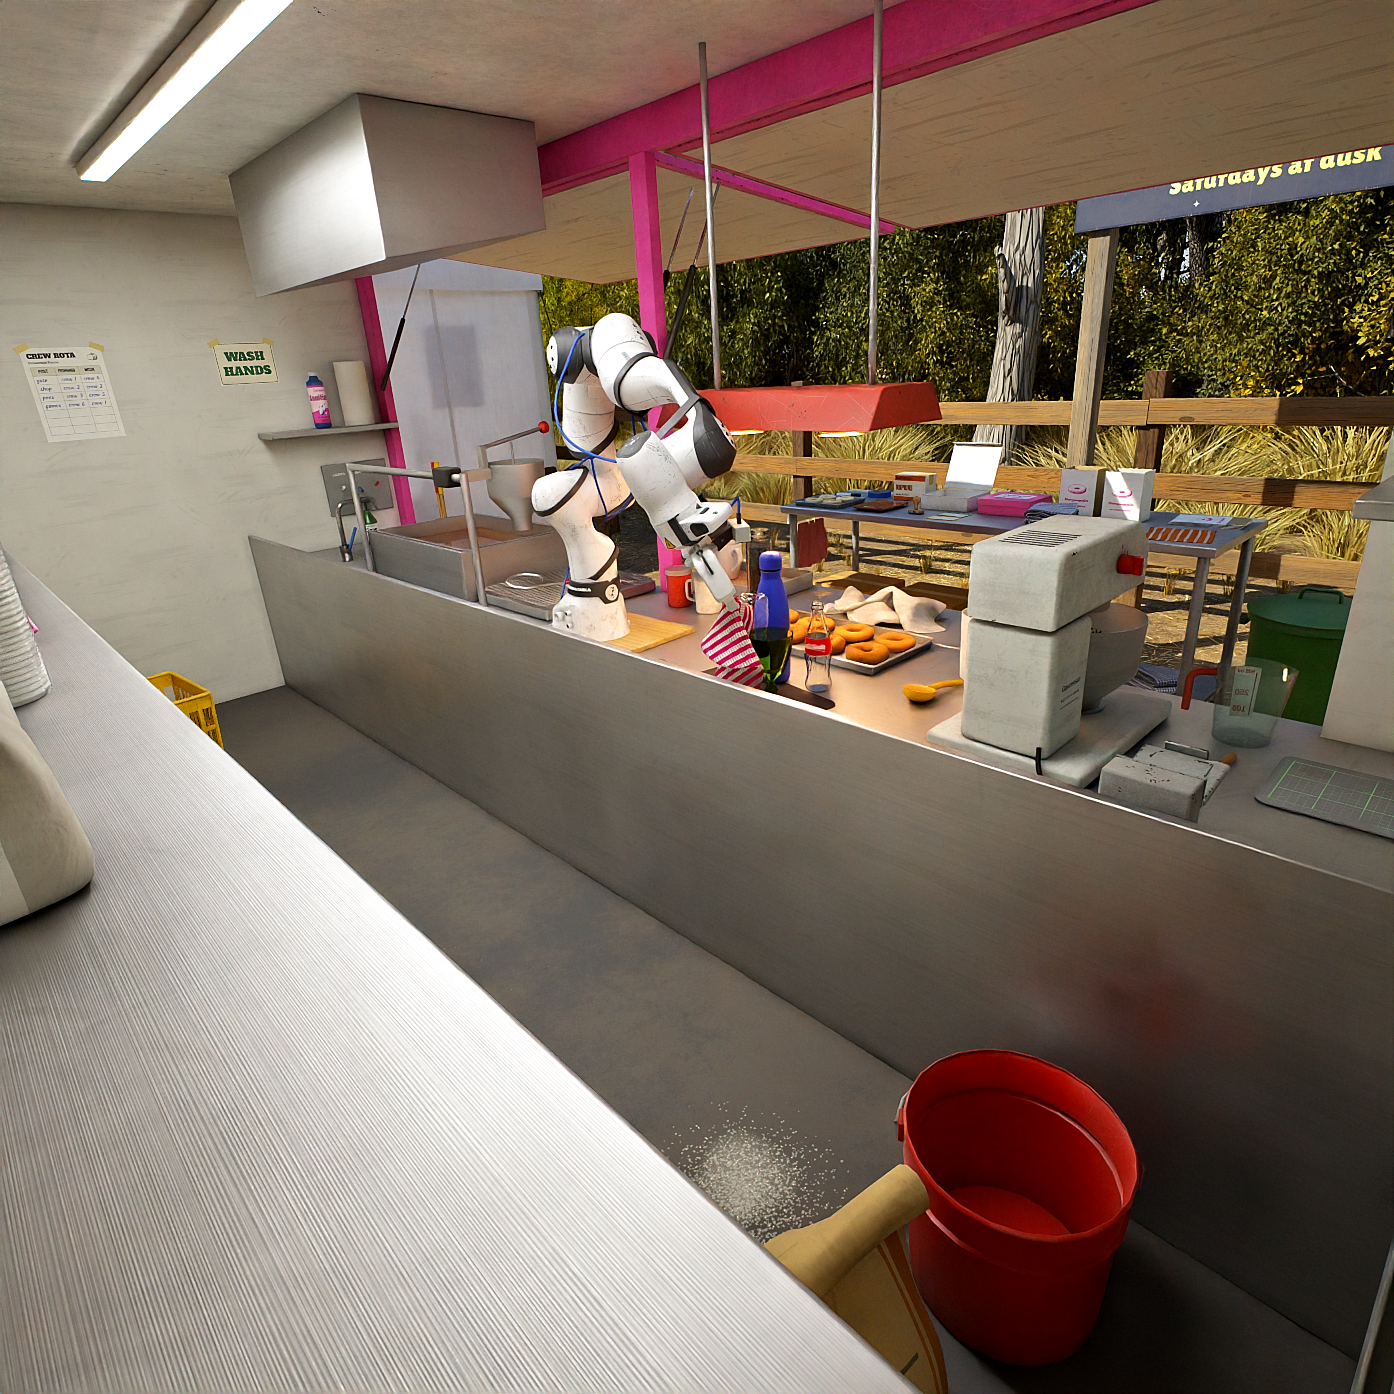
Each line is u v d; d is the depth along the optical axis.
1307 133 1.798
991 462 3.710
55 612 1.177
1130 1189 0.917
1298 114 1.695
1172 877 0.941
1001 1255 0.898
